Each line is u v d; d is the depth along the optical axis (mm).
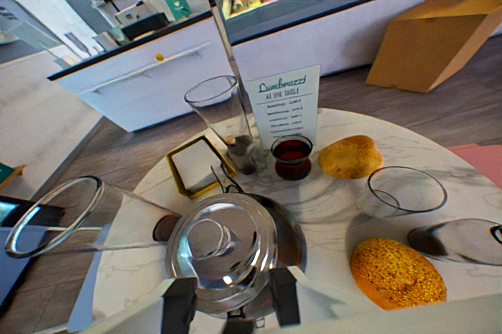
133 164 1726
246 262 99
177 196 304
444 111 1091
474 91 1131
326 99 1540
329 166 215
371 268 144
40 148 1926
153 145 1875
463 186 190
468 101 1091
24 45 2167
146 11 1379
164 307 54
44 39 1373
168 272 112
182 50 1470
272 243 106
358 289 159
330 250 185
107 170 1792
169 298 55
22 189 1669
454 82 1236
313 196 232
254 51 1546
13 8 2205
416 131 1051
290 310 58
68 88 1573
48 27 2526
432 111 1118
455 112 1063
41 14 2497
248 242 106
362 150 196
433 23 980
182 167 301
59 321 889
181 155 327
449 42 984
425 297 123
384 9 1264
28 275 1151
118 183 1577
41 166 1875
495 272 142
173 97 1841
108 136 2424
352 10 1272
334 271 172
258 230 111
